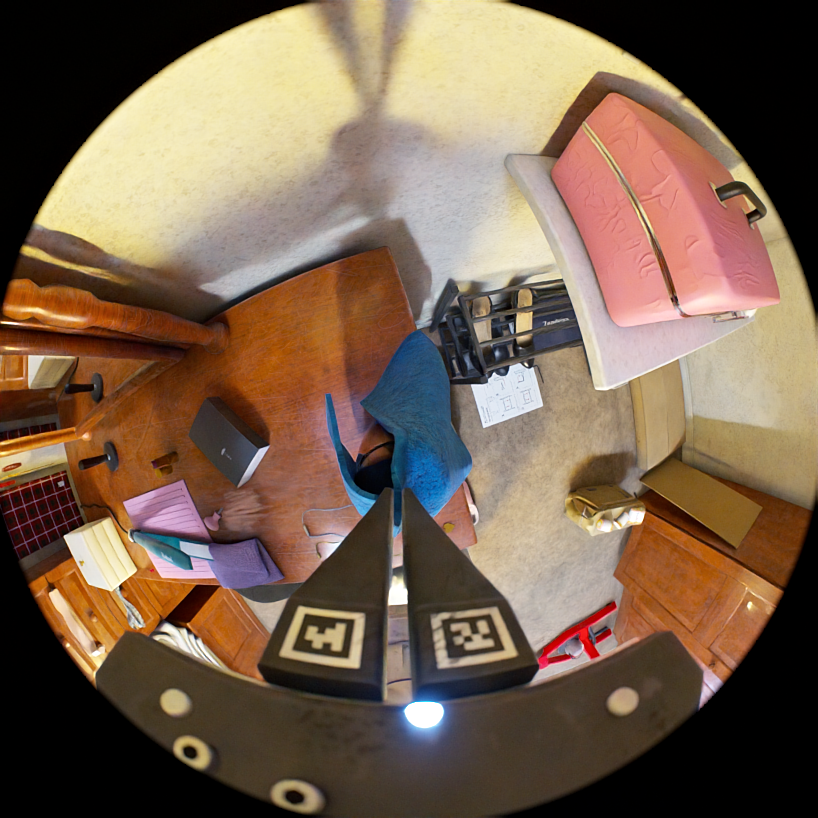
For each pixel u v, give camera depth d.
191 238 0.177
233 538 0.361
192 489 0.352
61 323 0.074
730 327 0.207
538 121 0.132
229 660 0.790
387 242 0.358
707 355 0.848
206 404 0.306
